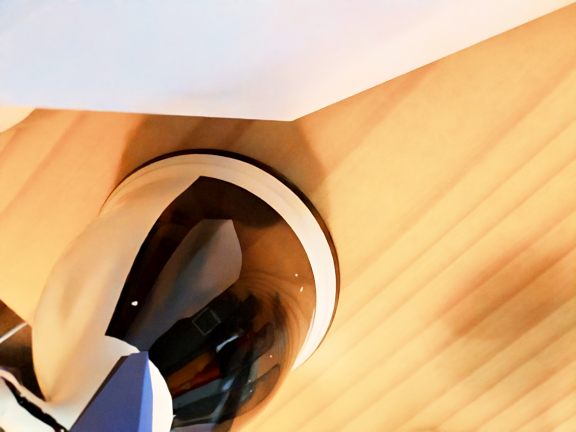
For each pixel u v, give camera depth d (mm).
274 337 126
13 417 84
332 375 179
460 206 159
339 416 182
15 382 84
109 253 118
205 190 144
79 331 108
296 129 160
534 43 145
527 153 152
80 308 111
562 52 144
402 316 170
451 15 87
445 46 124
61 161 174
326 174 162
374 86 154
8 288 189
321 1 52
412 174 158
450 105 152
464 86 150
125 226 125
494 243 160
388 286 168
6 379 83
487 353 169
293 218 156
